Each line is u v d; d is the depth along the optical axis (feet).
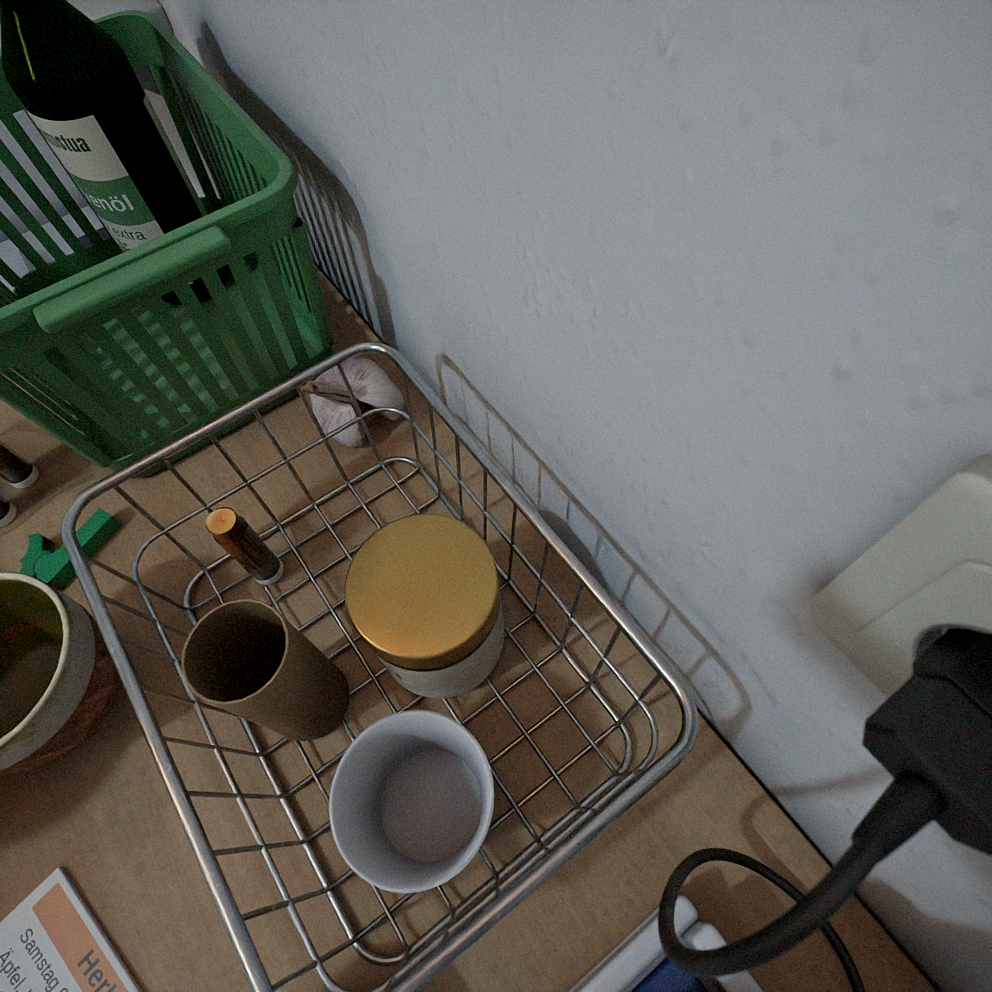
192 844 0.715
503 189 0.697
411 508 1.283
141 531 1.282
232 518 1.022
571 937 0.929
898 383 0.420
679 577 0.865
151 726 0.779
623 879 0.961
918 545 0.439
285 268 1.420
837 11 0.330
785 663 0.751
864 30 0.325
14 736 0.860
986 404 0.378
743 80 0.394
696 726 0.757
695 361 0.583
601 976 0.838
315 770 1.052
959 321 0.365
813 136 0.377
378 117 0.862
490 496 1.289
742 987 0.789
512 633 1.150
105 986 0.914
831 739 0.759
